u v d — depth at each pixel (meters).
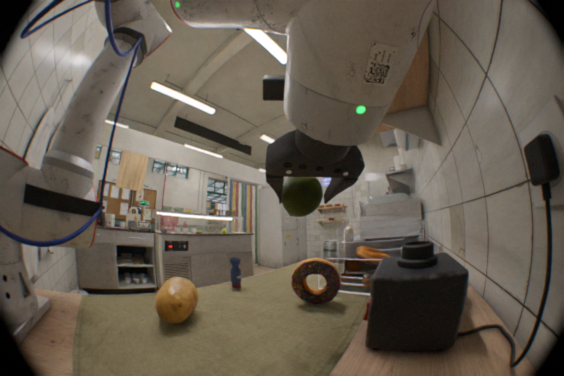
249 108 3.303
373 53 0.057
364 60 0.061
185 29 1.408
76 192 0.137
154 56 1.656
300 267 0.329
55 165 0.099
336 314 0.261
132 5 0.129
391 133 1.254
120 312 0.165
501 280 0.098
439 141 0.415
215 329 0.205
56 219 0.097
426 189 0.820
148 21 0.187
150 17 0.185
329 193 0.256
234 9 0.069
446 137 0.354
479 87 0.127
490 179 0.159
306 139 0.139
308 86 0.087
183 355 0.128
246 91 2.804
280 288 0.428
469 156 0.232
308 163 0.169
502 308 0.072
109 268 1.287
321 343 0.180
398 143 0.929
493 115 0.115
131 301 0.217
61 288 0.426
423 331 0.112
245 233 2.980
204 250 2.289
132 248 2.029
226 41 1.718
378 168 3.921
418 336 0.113
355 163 0.170
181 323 0.202
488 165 0.160
